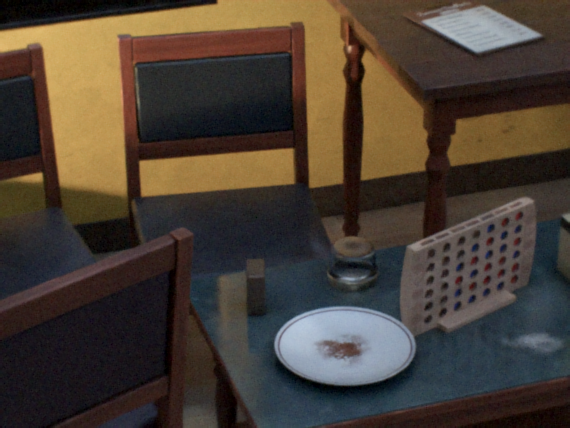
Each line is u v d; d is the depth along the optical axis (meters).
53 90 4.126
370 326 3.188
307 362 3.085
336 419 2.939
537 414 3.468
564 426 3.429
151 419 2.968
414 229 4.501
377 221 4.541
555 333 3.185
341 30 4.115
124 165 4.291
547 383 3.053
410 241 4.443
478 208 4.606
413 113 4.497
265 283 3.356
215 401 3.443
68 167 4.242
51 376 2.675
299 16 4.247
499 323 3.218
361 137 4.236
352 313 3.218
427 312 3.172
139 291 2.715
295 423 2.929
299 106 3.886
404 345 3.119
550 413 3.470
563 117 4.663
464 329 3.200
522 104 3.676
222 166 4.386
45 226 3.751
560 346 3.144
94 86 4.157
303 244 3.675
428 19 3.836
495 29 3.783
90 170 4.266
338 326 3.194
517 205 3.253
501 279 3.283
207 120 3.859
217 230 3.733
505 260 3.270
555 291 3.323
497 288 3.302
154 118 3.834
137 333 2.766
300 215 3.794
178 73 3.806
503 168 4.674
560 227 3.558
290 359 3.080
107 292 2.654
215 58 3.814
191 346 3.992
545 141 4.683
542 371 3.070
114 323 2.714
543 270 3.397
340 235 4.473
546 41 3.740
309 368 3.062
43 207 4.273
